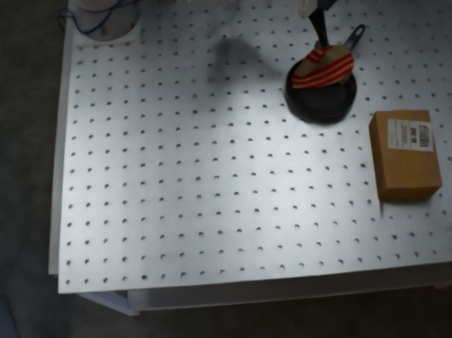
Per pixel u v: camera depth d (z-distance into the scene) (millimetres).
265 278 1246
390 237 1276
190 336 1939
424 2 1556
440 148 1365
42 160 2235
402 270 1785
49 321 1968
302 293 1766
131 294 1777
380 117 1304
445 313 1943
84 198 1335
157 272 1257
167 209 1319
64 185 1350
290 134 1391
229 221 1303
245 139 1388
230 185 1339
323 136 1386
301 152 1370
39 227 2118
